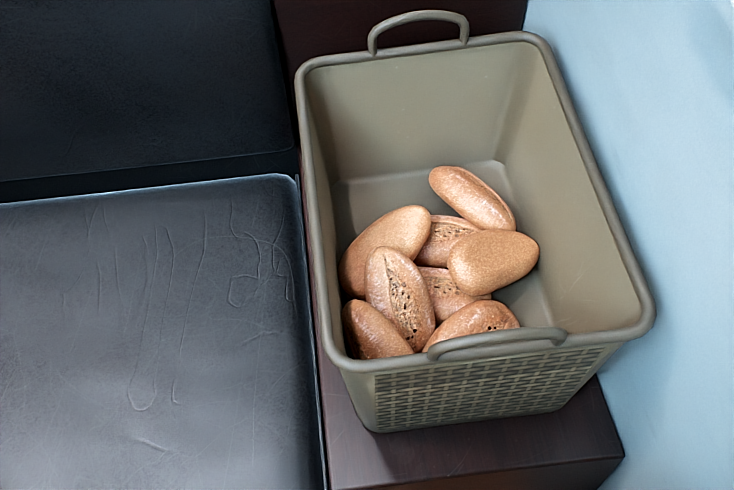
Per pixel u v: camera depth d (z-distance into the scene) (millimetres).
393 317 784
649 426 735
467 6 938
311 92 851
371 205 967
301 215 1058
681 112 591
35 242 1023
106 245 1014
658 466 728
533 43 836
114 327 937
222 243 1007
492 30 976
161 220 1036
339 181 986
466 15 950
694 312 611
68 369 906
